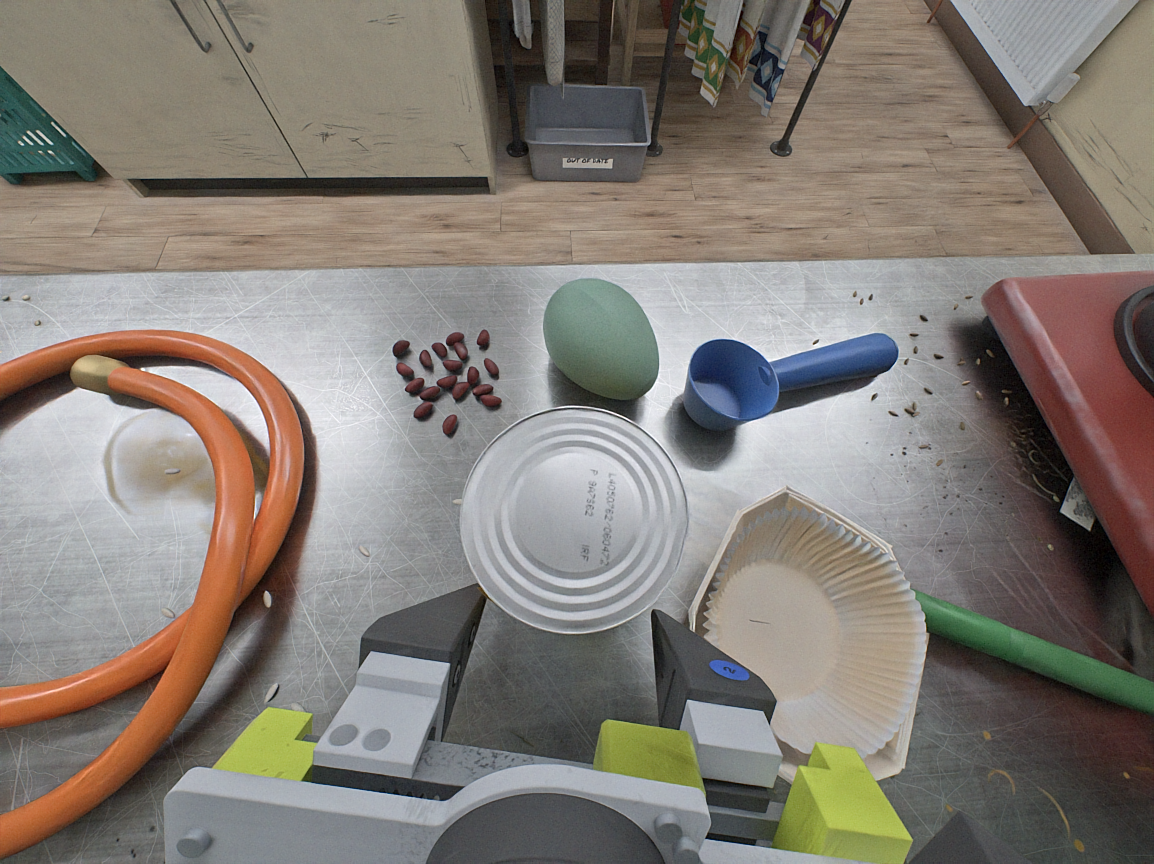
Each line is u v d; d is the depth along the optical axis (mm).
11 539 235
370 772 103
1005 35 1750
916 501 264
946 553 252
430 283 313
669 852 96
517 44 1711
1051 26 1594
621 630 230
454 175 1476
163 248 1424
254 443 262
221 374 278
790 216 1592
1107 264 346
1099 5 1450
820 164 1708
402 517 248
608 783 96
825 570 236
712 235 1541
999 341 312
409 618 142
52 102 1212
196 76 1177
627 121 1704
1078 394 258
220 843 96
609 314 236
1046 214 1648
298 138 1337
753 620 231
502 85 1823
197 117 1268
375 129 1327
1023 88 1690
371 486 254
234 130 1306
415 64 1183
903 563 249
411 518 248
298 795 96
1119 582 250
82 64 1138
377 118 1300
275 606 228
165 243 1432
